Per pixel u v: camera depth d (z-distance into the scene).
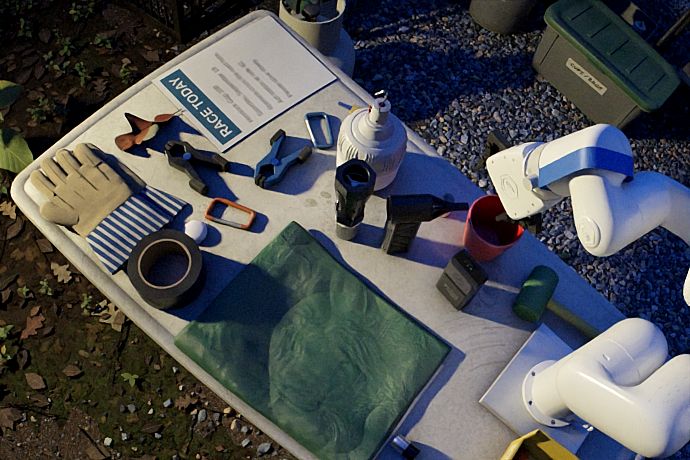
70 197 0.579
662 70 2.136
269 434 0.722
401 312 0.874
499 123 1.979
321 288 0.807
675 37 2.580
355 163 0.720
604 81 2.032
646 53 2.110
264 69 0.818
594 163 0.575
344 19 1.620
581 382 0.678
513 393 0.943
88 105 1.133
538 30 2.211
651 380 0.670
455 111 1.876
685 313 2.256
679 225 0.675
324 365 0.786
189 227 0.695
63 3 1.086
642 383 0.675
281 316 0.762
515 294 1.013
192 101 0.733
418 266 0.917
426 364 0.878
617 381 0.695
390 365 0.846
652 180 0.647
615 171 0.593
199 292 0.694
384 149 0.802
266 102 0.811
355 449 0.761
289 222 0.802
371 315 0.845
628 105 2.075
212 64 0.762
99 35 1.120
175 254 0.685
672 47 2.730
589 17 1.978
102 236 0.604
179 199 0.698
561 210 2.044
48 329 1.004
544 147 0.645
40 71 1.040
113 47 1.190
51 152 0.581
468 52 1.971
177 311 0.673
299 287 0.787
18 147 0.819
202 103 0.743
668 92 2.106
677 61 2.722
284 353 0.751
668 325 2.194
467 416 0.904
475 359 0.937
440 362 0.893
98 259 0.612
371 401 0.814
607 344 0.716
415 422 0.851
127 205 0.633
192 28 1.330
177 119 0.715
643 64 2.078
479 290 0.974
